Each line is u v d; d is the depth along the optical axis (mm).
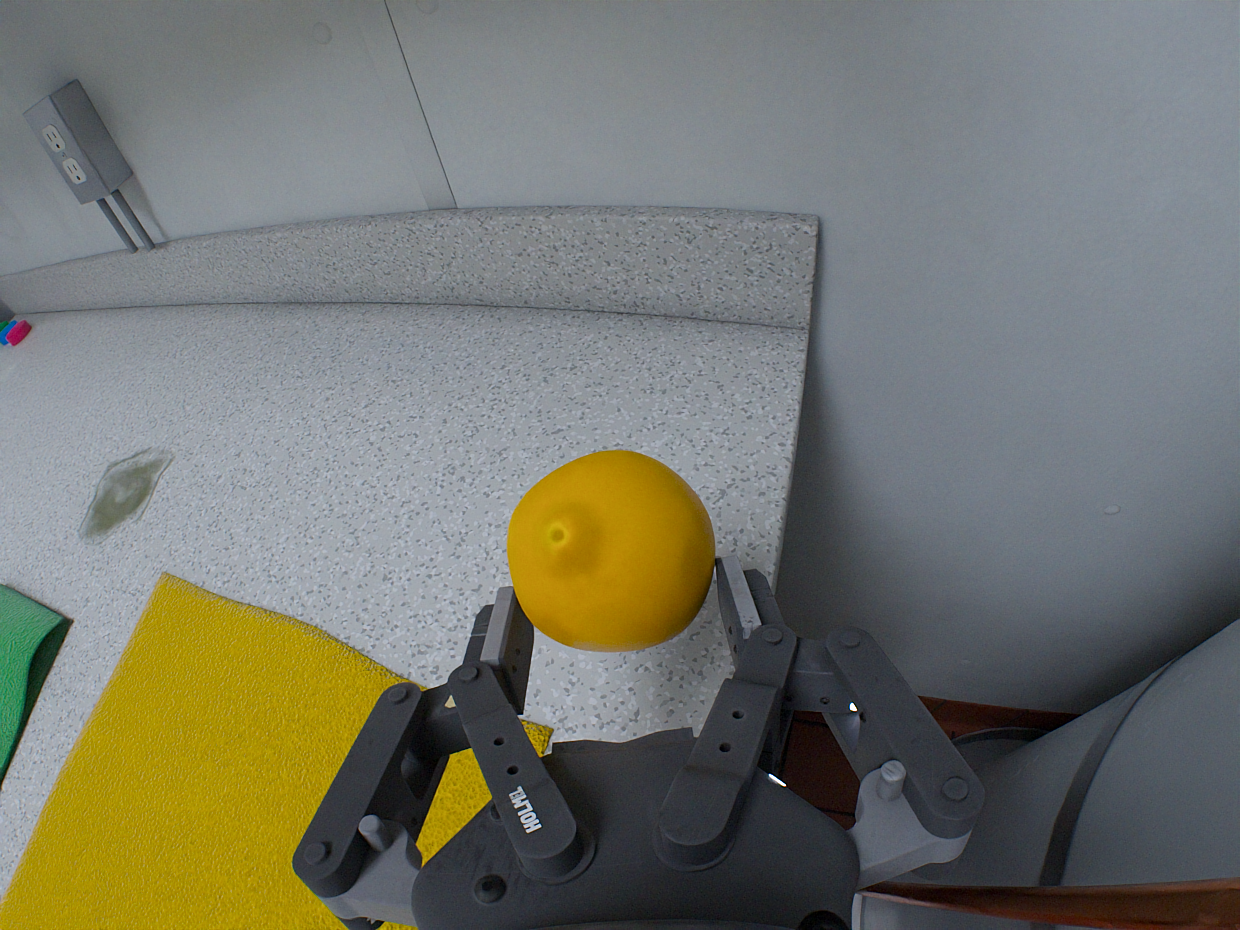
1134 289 285
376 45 307
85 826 237
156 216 489
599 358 397
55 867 220
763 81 277
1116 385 343
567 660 276
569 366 397
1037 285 313
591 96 311
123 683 294
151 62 338
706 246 355
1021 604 603
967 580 596
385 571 321
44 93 374
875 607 703
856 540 596
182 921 206
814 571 672
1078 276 296
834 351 412
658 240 362
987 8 206
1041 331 337
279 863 226
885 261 341
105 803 246
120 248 549
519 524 161
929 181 290
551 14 275
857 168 300
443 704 144
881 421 452
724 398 359
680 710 253
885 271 347
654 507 155
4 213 552
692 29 264
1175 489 391
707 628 275
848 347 405
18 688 285
